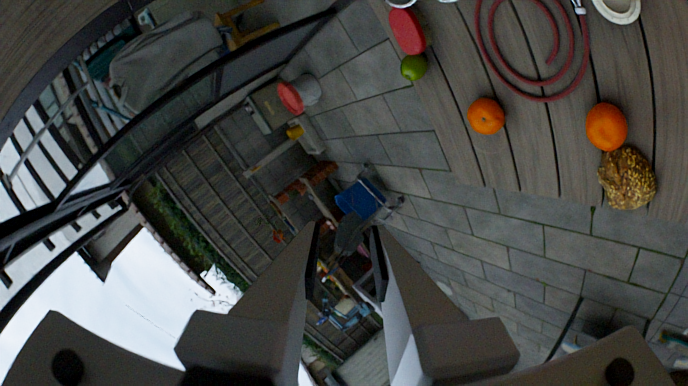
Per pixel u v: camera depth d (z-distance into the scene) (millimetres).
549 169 402
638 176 224
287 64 2296
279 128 3216
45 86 216
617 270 886
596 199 341
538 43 275
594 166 315
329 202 3734
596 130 246
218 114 2599
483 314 2614
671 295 556
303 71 2160
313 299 3878
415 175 1967
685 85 105
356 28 1347
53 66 201
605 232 881
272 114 2591
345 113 2137
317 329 4000
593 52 213
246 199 3174
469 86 435
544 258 1359
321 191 3652
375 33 1278
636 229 706
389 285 69
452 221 1971
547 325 1702
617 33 163
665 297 598
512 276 1756
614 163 260
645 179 216
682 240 466
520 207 1308
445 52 421
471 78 419
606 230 871
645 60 148
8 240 334
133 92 1099
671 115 148
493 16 297
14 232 373
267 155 2988
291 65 2241
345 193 2305
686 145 140
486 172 546
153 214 4473
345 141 2490
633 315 847
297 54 2032
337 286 3615
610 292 979
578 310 1292
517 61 325
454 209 1849
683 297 472
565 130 330
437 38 410
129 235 8542
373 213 2252
